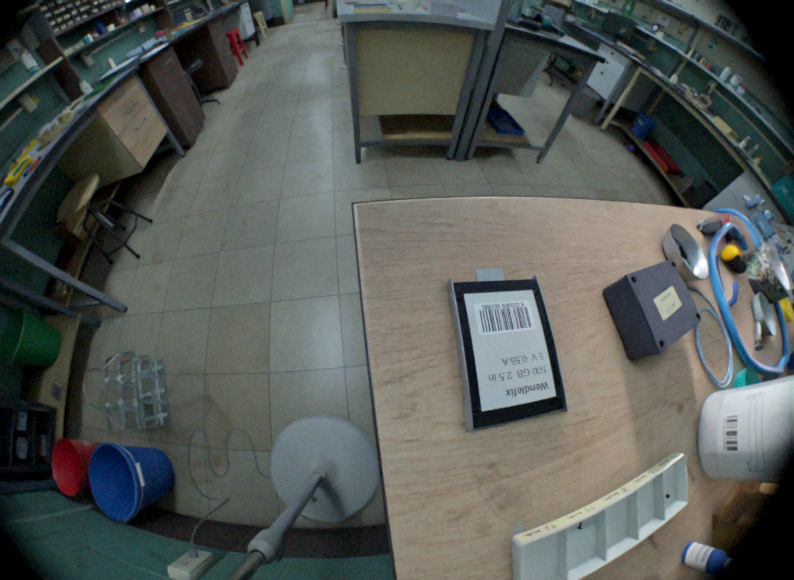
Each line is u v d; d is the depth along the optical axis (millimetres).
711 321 166
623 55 1197
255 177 1362
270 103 1789
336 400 867
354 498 691
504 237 206
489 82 975
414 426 145
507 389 145
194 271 1091
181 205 1289
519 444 137
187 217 1244
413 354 164
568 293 183
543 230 211
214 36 1548
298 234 1176
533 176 1397
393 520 119
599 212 226
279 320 995
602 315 174
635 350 148
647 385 145
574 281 188
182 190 1348
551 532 98
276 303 1026
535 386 145
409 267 192
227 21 2093
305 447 759
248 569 202
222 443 777
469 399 142
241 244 1155
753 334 152
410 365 161
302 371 910
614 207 232
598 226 217
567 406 136
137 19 1063
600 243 207
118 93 799
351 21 689
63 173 904
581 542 98
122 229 1210
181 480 692
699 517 79
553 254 200
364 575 403
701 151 1125
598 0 1418
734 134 685
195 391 855
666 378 146
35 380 639
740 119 668
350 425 811
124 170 1060
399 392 154
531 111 1819
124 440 727
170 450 740
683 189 1249
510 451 135
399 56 877
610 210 229
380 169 1373
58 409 607
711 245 207
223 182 1357
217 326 977
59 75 643
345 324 992
